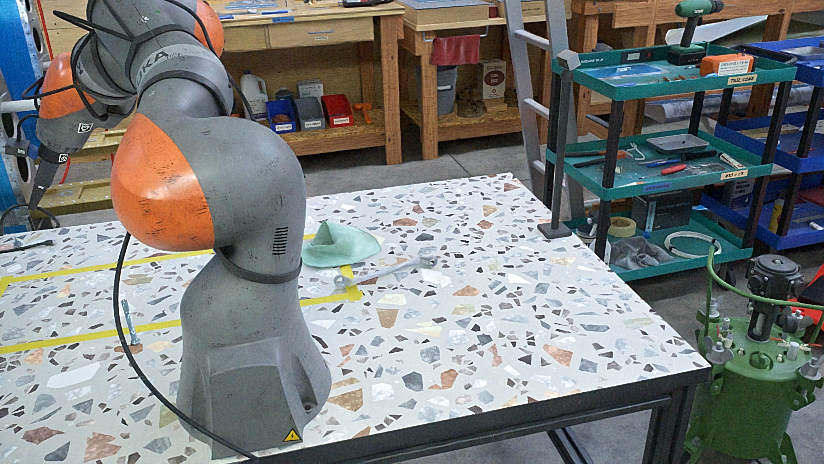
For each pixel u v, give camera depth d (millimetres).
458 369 1061
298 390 968
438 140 3929
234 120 833
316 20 3388
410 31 3638
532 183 3049
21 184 1700
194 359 911
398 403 993
